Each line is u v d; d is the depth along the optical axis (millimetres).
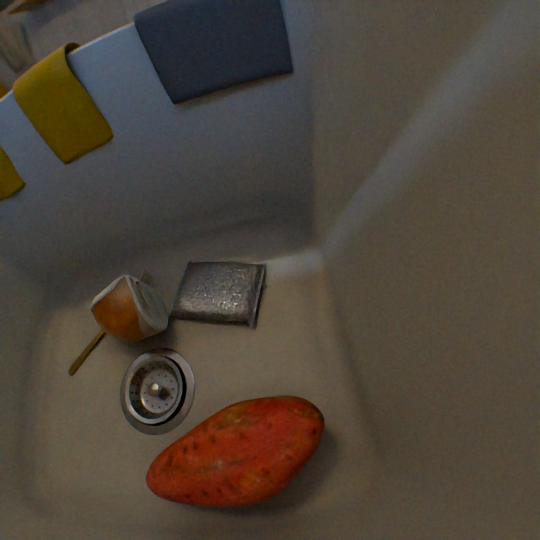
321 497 218
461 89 58
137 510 209
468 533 77
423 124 84
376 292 177
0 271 234
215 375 284
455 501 95
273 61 194
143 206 327
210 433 185
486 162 62
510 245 63
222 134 269
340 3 98
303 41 169
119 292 262
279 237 370
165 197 326
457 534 82
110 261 375
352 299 234
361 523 159
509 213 60
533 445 58
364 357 227
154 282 348
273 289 330
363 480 215
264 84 223
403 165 109
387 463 193
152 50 154
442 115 72
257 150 300
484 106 53
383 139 119
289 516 202
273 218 388
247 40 171
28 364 266
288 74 208
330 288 303
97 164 247
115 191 291
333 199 231
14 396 227
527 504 55
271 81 220
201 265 334
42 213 268
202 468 170
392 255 143
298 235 369
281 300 322
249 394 273
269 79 218
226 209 373
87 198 282
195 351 298
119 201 306
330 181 227
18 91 118
